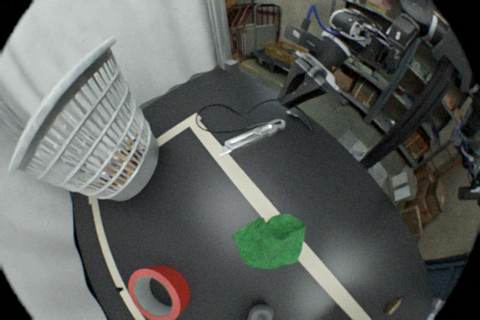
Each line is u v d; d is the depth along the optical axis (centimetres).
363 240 20.0
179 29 33.2
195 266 22.1
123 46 26.4
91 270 20.0
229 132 34.9
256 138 32.1
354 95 128.0
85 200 29.6
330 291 16.7
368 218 21.8
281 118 35.6
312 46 14.6
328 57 16.0
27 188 12.2
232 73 47.5
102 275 19.8
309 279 18.8
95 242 23.9
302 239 20.9
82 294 13.6
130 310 16.2
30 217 10.6
